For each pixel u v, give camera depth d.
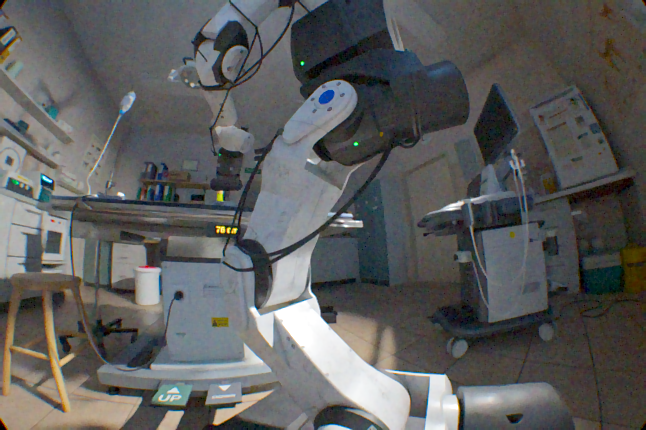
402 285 2.612
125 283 1.558
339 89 0.244
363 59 0.261
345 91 0.237
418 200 2.926
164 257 0.582
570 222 0.745
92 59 0.881
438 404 0.159
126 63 1.199
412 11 1.143
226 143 0.509
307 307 0.356
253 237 0.347
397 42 0.311
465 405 0.134
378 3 0.224
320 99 0.261
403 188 3.087
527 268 0.586
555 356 0.313
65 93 0.722
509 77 1.319
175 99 2.066
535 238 0.596
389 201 3.016
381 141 0.285
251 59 1.761
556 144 0.793
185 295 0.585
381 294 2.216
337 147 0.302
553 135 0.805
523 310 0.544
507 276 0.626
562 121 0.711
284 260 0.320
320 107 0.258
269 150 0.315
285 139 0.288
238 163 0.565
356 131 0.272
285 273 0.326
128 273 1.609
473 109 1.861
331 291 2.668
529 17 0.630
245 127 0.544
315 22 0.286
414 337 0.942
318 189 0.330
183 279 0.604
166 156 2.656
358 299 2.082
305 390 0.229
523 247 0.619
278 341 0.267
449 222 0.808
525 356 0.418
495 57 1.403
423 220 0.912
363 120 0.258
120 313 0.952
